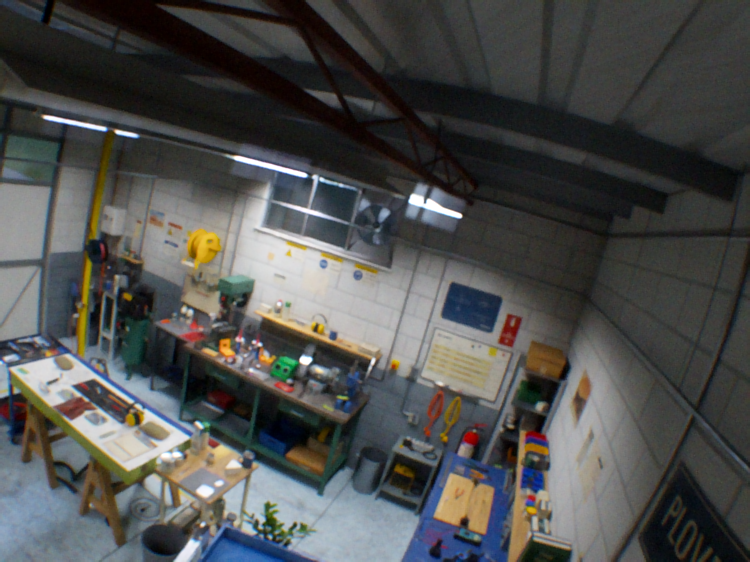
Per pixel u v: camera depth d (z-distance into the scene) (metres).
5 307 4.200
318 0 0.988
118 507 2.825
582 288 3.644
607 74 0.921
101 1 0.404
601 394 2.212
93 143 4.764
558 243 3.693
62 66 0.377
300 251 4.464
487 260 3.896
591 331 3.019
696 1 0.512
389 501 4.028
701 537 0.805
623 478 1.433
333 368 4.425
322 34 0.872
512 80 1.215
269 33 1.343
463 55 1.192
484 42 0.999
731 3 0.513
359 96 1.608
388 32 1.167
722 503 0.787
